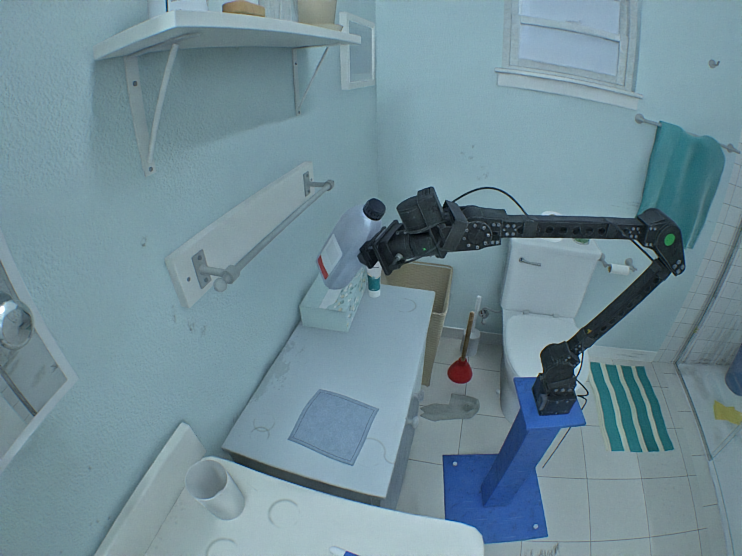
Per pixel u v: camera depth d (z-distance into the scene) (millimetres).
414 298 1061
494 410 1609
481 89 1310
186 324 538
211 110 512
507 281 1553
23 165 229
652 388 1591
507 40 1200
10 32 157
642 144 1211
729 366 1605
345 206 1259
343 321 919
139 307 432
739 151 972
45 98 232
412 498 1254
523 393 886
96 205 339
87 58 266
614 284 1598
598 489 1178
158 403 476
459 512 1178
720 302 1431
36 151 241
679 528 901
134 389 426
